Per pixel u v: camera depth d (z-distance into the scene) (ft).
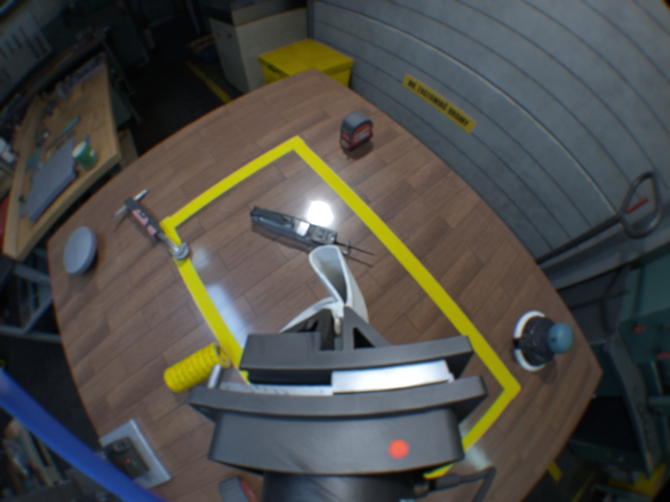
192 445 1.229
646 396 1.188
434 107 3.862
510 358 1.486
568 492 2.209
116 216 1.764
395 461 0.167
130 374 1.385
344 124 1.957
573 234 2.783
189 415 1.319
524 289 1.696
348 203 1.955
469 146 3.785
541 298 1.662
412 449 0.174
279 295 1.674
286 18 4.544
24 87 3.952
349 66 4.244
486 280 1.728
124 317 1.551
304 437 0.200
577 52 1.392
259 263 1.757
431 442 0.175
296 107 2.406
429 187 2.040
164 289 1.657
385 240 1.841
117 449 0.932
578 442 2.513
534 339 1.335
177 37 9.426
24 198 1.914
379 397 0.217
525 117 2.564
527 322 1.545
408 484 0.176
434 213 1.942
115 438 1.108
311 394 0.254
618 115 1.373
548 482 2.552
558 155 2.427
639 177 1.239
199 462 1.180
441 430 0.183
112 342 1.463
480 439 1.256
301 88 2.550
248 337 0.304
